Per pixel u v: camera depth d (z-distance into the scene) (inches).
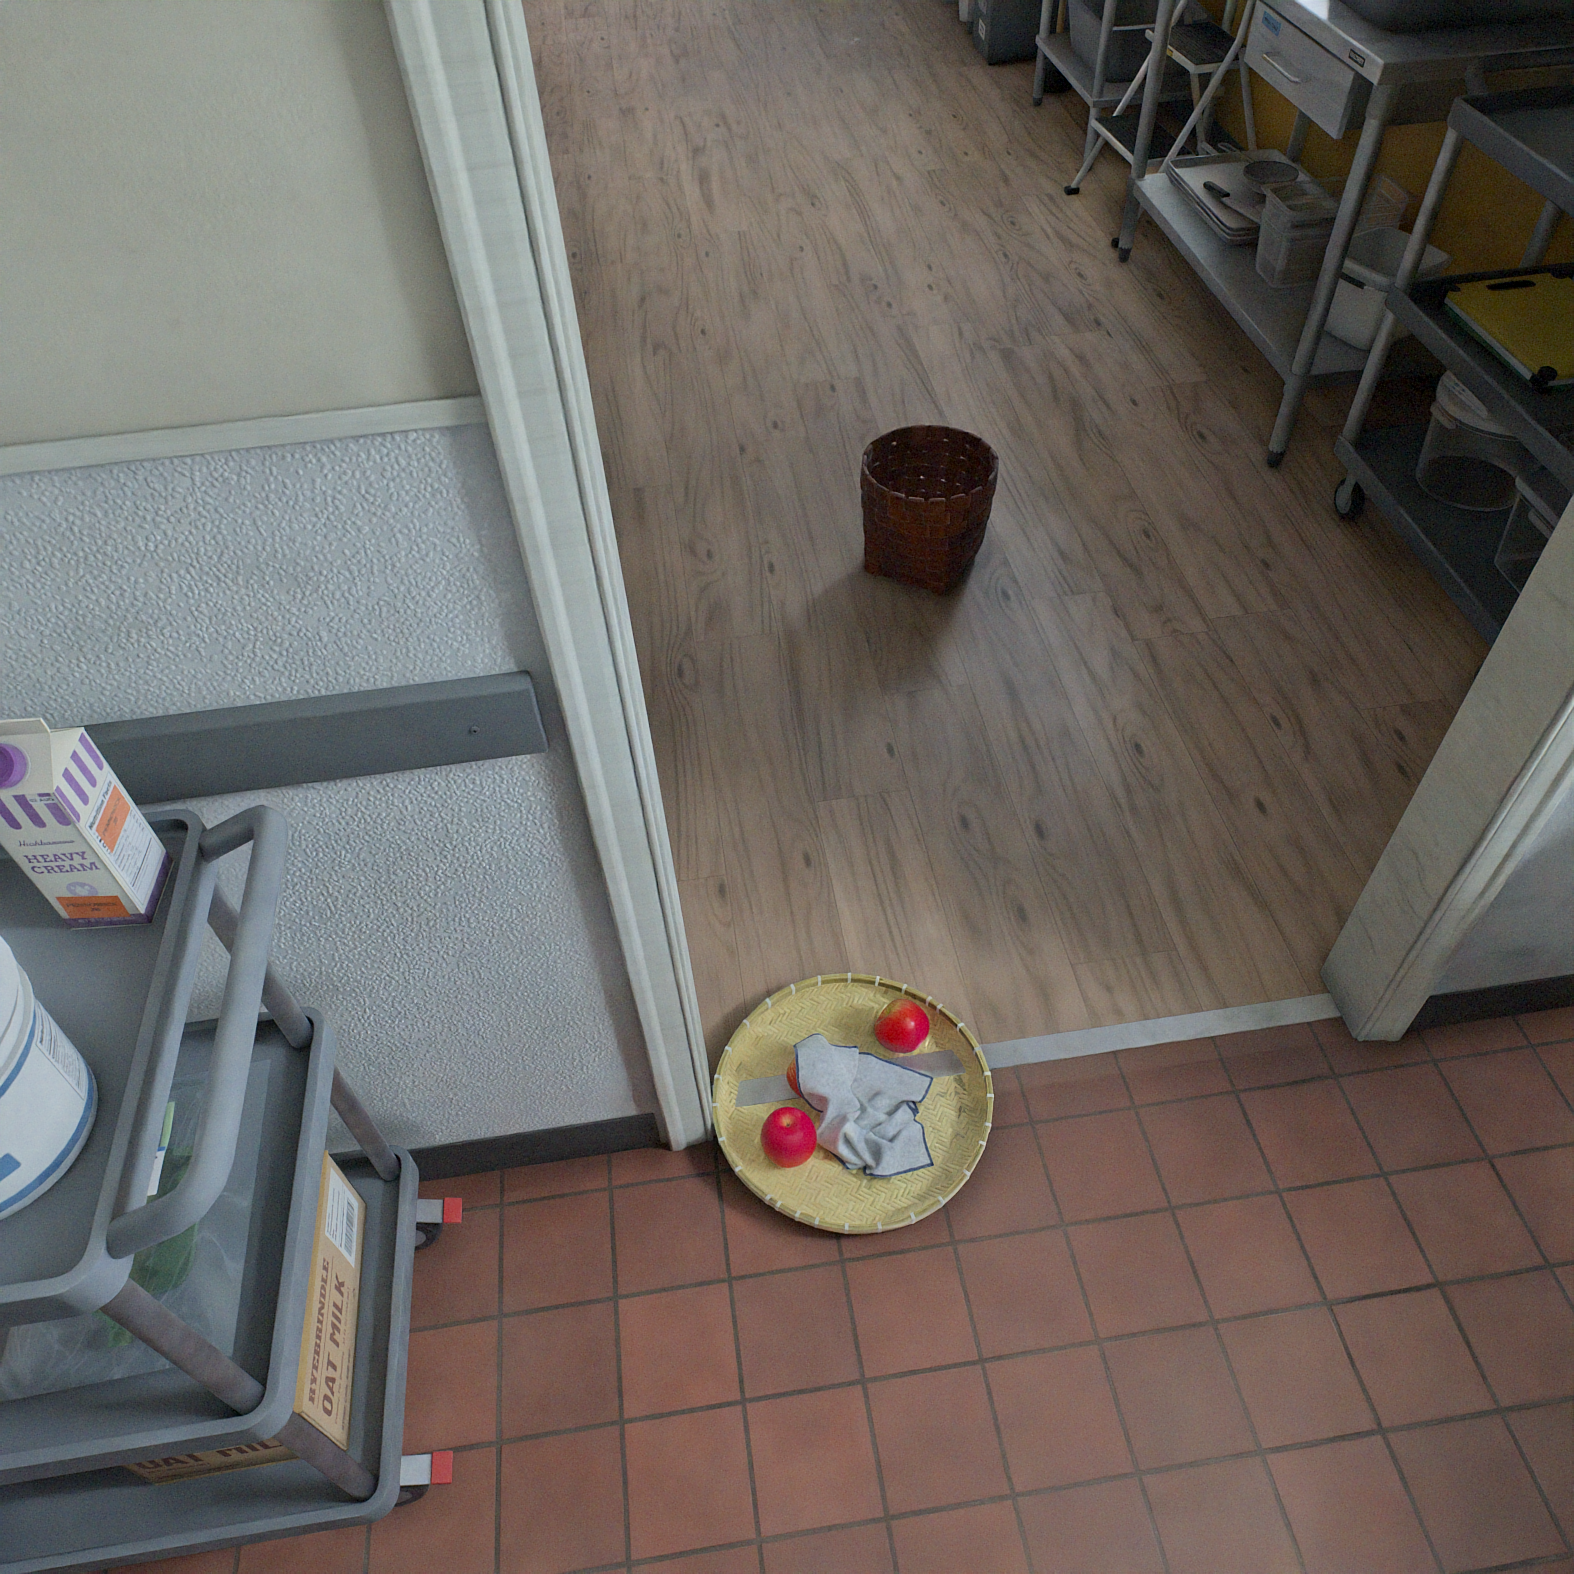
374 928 52.31
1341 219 96.76
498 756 44.85
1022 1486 58.62
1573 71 93.14
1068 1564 56.43
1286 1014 75.12
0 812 36.33
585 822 49.20
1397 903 67.21
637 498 114.47
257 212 30.40
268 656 40.69
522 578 39.84
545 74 192.37
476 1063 61.63
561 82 189.69
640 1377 62.56
